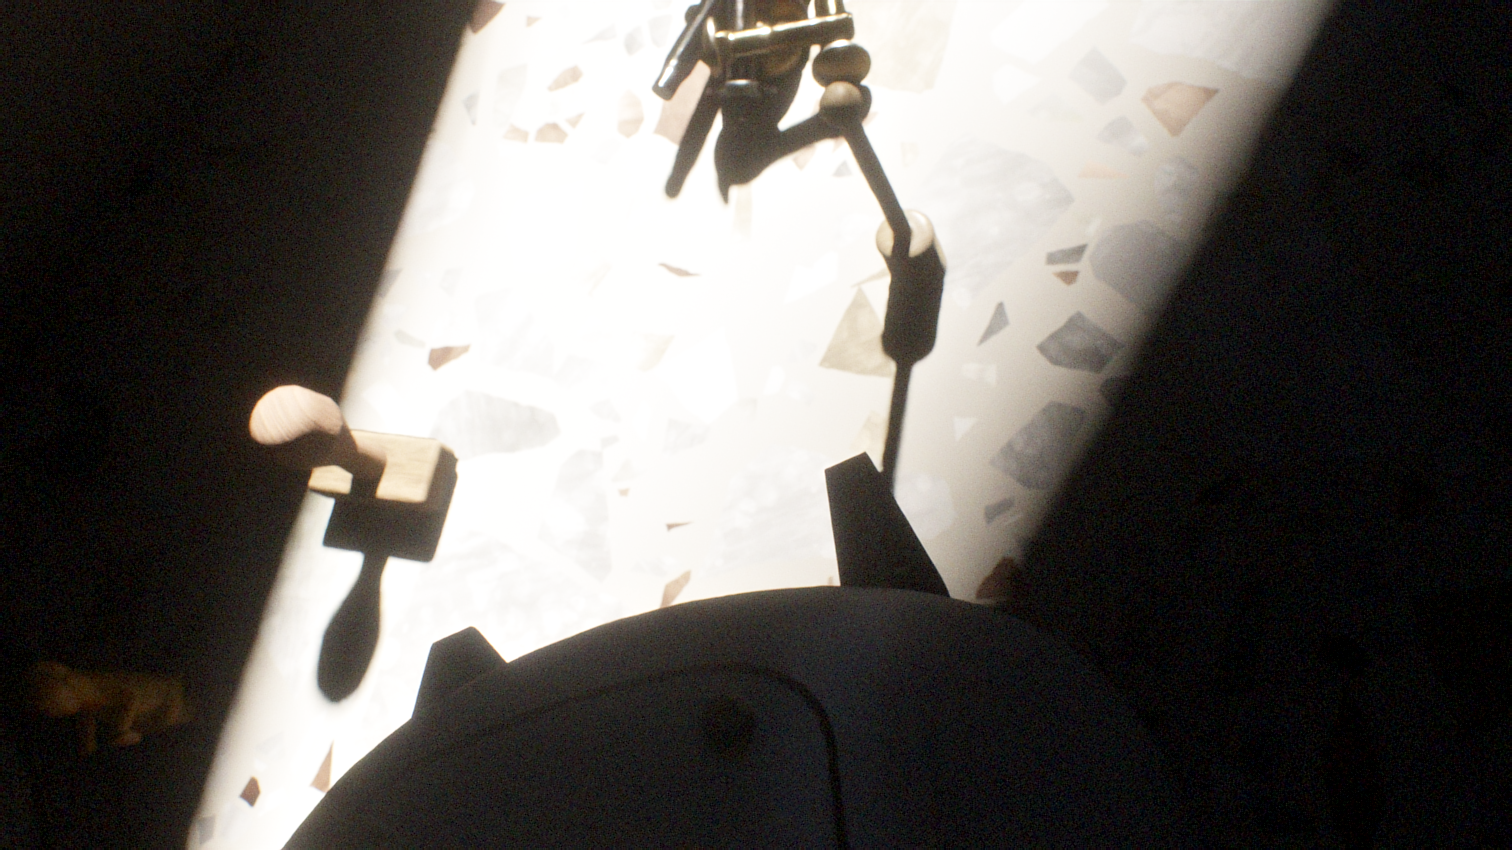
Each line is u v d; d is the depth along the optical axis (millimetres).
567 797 73
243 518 503
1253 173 417
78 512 533
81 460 536
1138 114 437
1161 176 427
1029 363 419
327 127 565
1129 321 413
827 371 442
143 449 533
